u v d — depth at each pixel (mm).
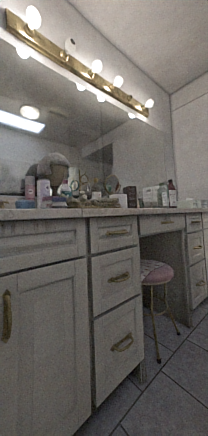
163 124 2276
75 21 1417
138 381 827
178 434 648
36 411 493
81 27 1455
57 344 542
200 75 2146
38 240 528
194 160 2197
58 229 572
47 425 514
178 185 2358
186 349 1002
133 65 1917
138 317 802
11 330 461
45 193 832
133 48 1760
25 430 477
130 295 778
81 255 623
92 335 642
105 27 1566
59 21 1316
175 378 839
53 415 523
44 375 511
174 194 1328
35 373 495
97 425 677
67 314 574
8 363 454
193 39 1718
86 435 652
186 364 909
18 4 1124
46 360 517
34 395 491
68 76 1329
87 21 1505
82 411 582
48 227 550
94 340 633
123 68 1794
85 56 1460
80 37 1439
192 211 1242
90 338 643
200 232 1375
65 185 821
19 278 483
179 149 2349
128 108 1800
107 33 1614
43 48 1173
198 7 1478
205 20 1573
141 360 793
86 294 624
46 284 534
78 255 614
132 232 821
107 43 1656
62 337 554
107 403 744
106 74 1615
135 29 1595
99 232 695
